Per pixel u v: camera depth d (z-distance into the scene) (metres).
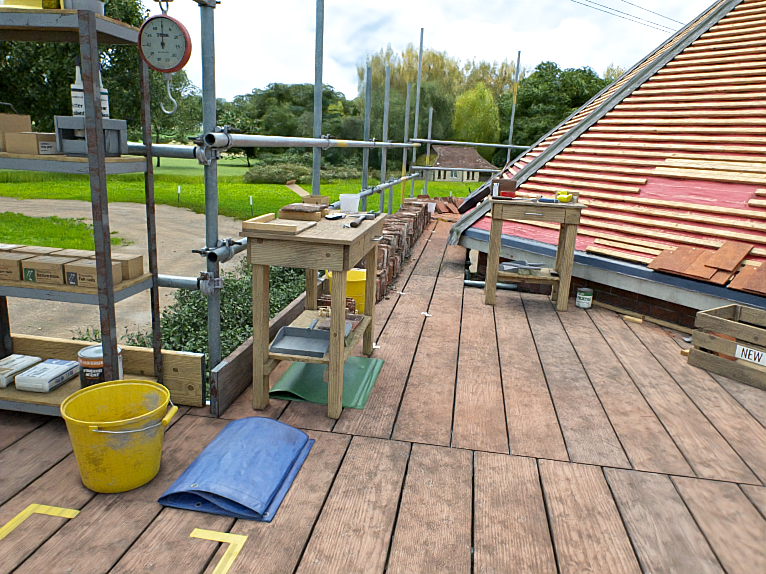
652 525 1.765
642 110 5.079
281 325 3.017
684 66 5.166
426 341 3.307
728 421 2.497
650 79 5.280
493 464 2.058
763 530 1.770
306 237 2.127
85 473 1.764
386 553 1.586
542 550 1.628
